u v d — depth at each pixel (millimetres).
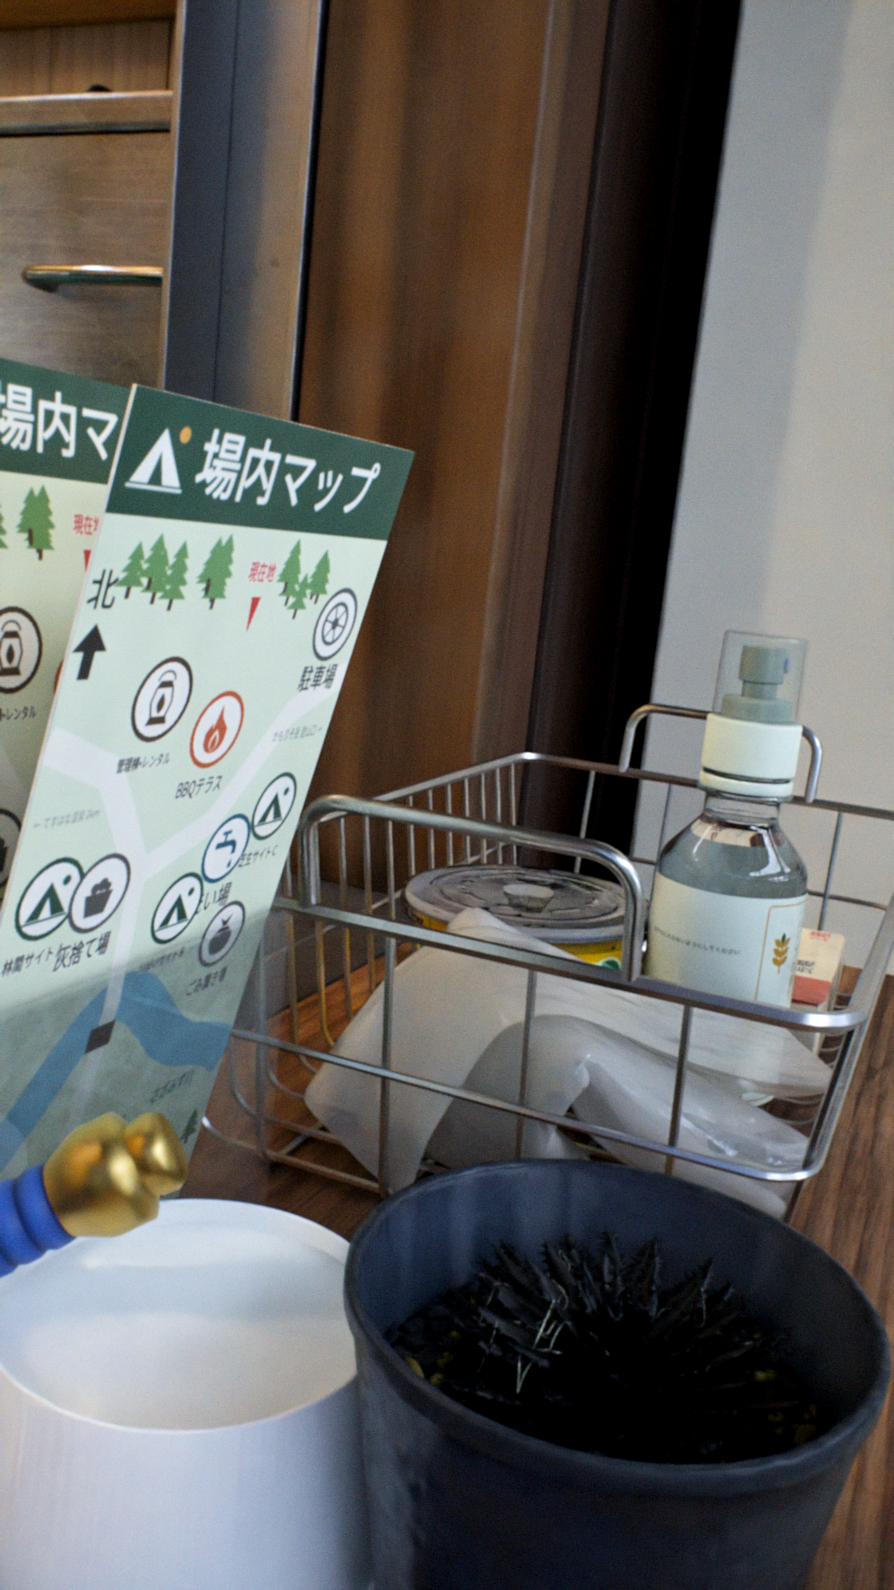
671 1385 195
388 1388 182
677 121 864
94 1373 222
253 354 734
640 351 874
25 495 262
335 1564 221
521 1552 173
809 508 729
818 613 735
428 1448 177
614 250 789
